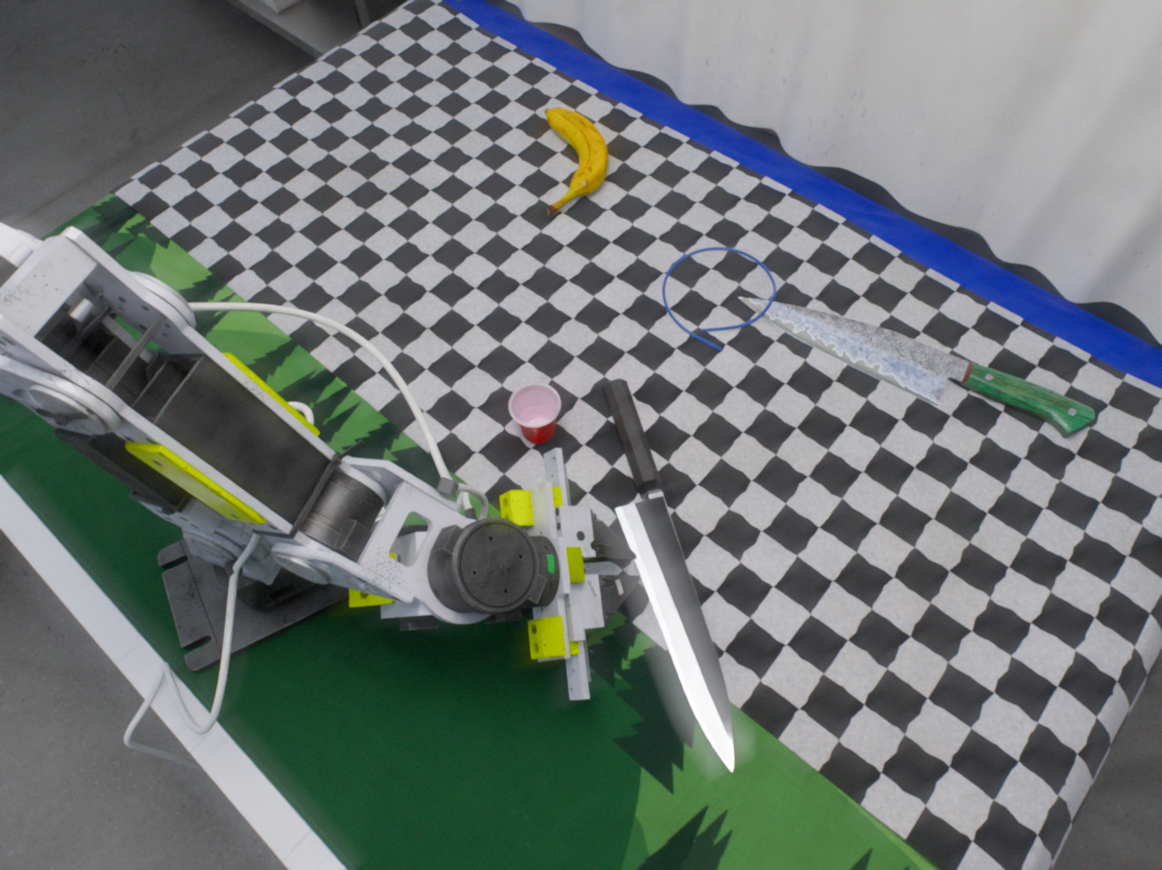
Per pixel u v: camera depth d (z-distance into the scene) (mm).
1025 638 695
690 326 882
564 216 970
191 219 983
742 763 658
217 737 682
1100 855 1295
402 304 908
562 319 891
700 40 991
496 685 695
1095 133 761
